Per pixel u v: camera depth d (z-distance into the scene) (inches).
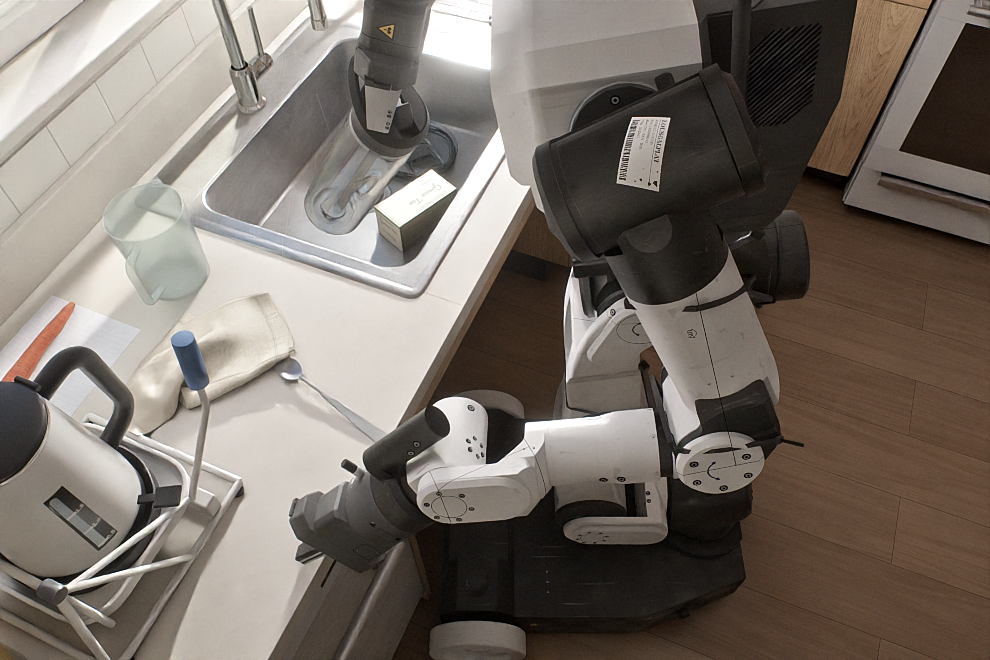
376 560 34.66
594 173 21.11
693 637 66.34
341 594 44.31
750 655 65.43
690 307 23.30
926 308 86.32
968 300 86.93
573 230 21.63
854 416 78.55
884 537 71.22
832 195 96.48
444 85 59.53
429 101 61.26
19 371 41.11
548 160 21.69
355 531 32.52
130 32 46.11
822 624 66.82
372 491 31.27
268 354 42.37
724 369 25.12
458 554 63.05
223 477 38.10
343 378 41.87
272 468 38.86
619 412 30.00
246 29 55.94
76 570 32.34
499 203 49.25
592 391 45.66
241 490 37.93
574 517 59.36
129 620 34.58
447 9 61.60
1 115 41.36
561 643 66.17
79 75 43.66
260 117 54.10
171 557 36.25
